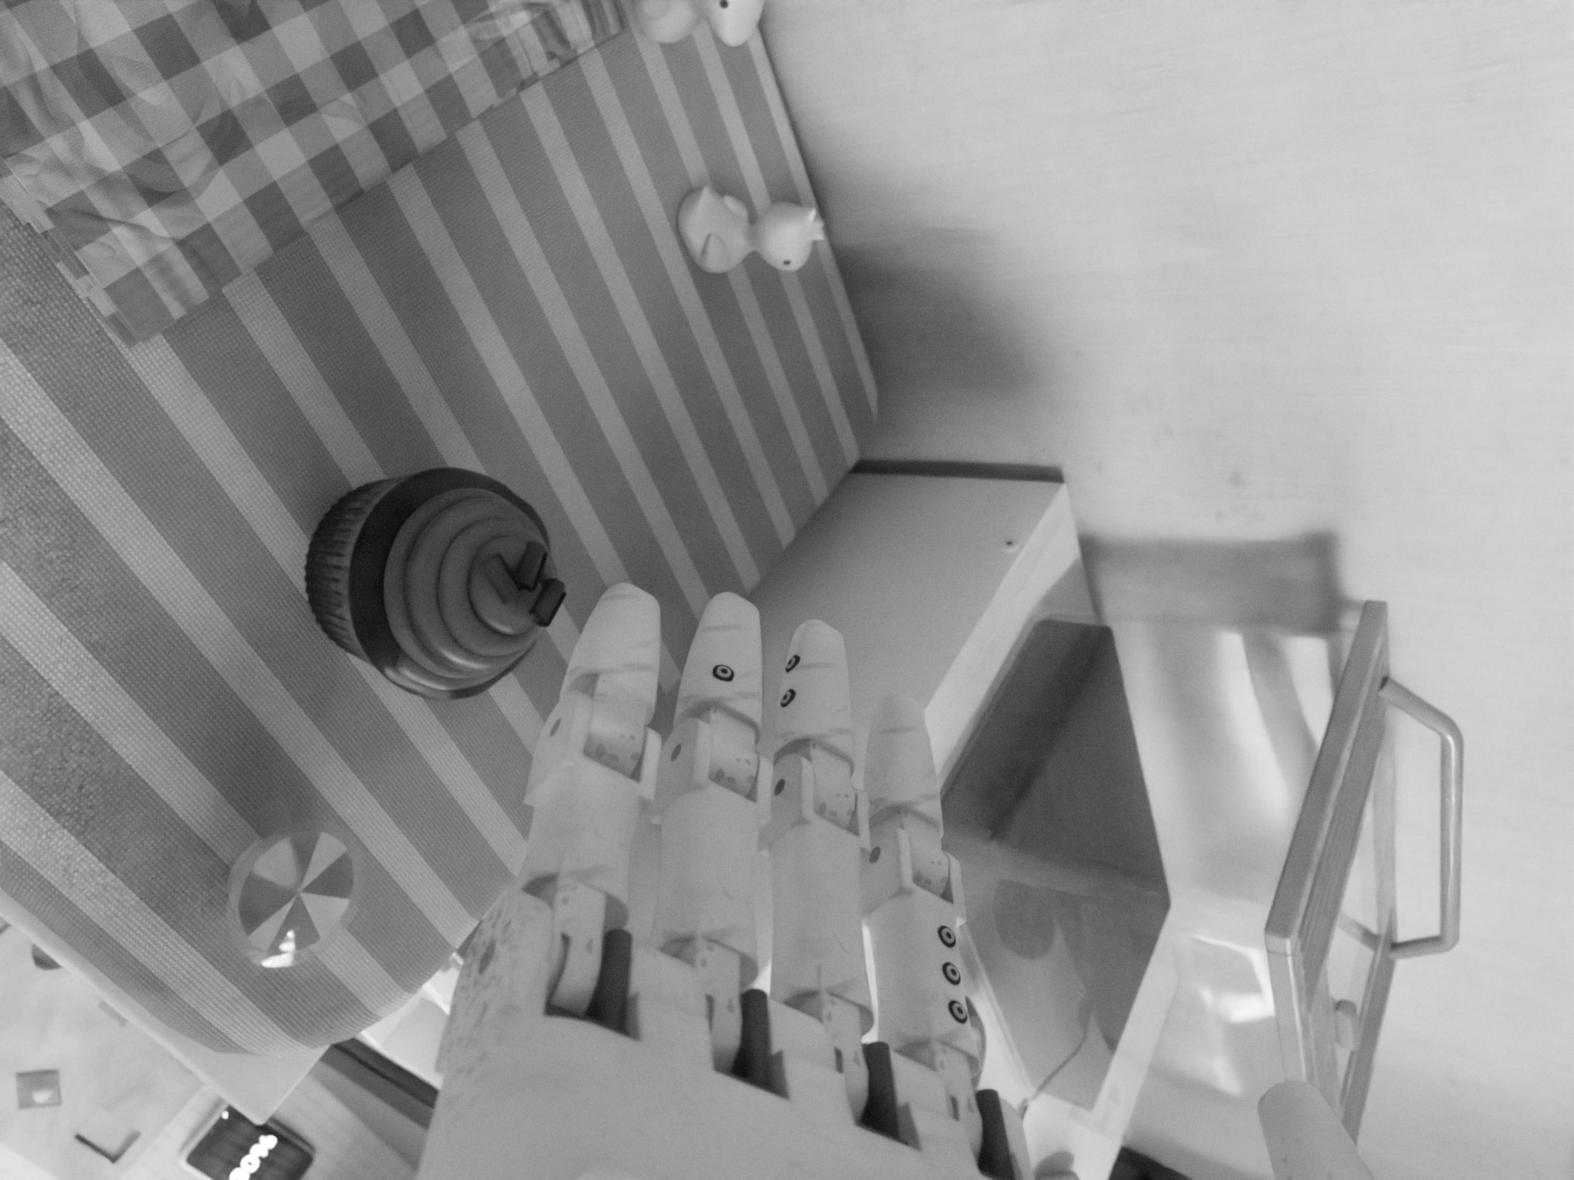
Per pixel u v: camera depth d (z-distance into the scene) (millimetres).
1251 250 422
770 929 371
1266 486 486
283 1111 1179
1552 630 459
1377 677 414
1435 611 483
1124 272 456
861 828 176
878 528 540
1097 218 446
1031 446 542
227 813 292
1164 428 495
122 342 259
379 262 314
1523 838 539
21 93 232
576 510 382
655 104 395
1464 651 488
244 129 272
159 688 276
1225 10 373
